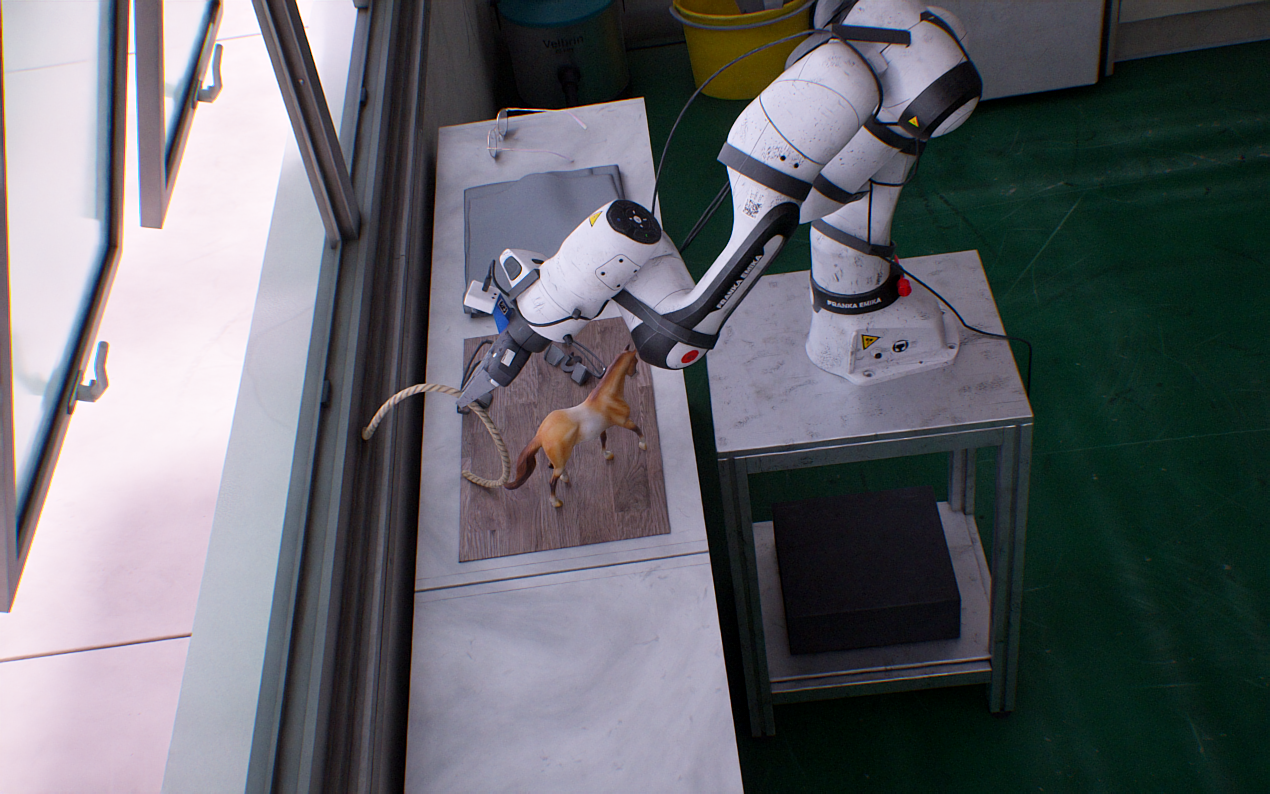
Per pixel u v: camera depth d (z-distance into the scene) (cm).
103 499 258.7
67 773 216.5
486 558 196.4
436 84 301.5
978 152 382.1
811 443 213.0
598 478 204.4
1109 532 284.7
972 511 273.9
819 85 164.2
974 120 393.0
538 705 178.0
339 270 220.9
